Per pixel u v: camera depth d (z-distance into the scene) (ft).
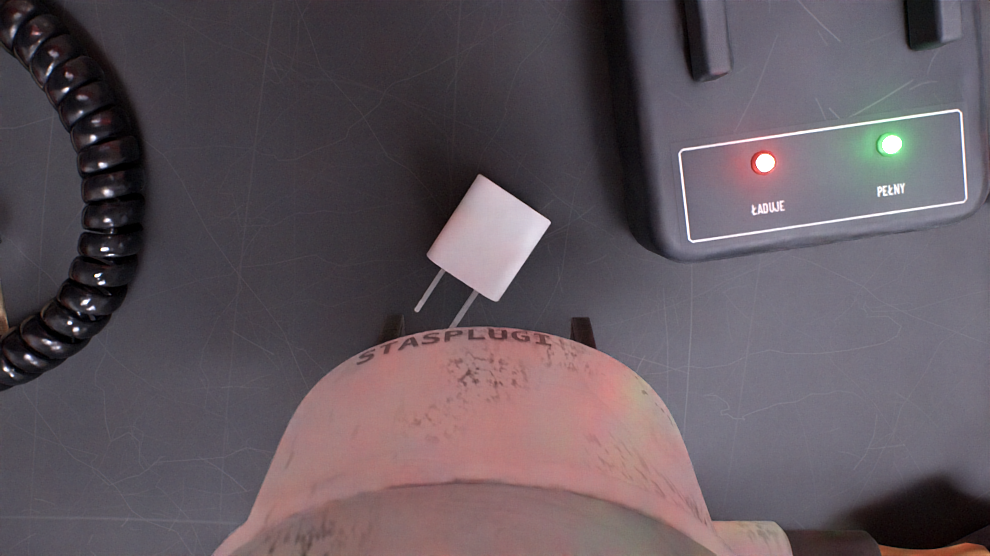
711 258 0.636
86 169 0.687
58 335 0.761
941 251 0.759
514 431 0.313
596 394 0.355
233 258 0.760
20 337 0.716
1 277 0.763
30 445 0.790
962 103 0.608
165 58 0.732
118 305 0.734
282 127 0.741
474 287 0.675
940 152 0.614
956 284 0.764
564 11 0.725
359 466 0.301
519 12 0.725
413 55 0.731
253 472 0.794
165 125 0.741
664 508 0.244
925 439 0.789
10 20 0.664
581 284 0.764
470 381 0.345
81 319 0.715
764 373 0.778
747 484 0.796
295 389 0.781
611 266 0.762
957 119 0.610
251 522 0.249
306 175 0.748
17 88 0.736
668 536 0.231
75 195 0.751
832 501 0.799
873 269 0.762
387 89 0.736
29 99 0.737
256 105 0.738
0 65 0.732
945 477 0.795
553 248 0.759
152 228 0.756
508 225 0.667
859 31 0.601
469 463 0.235
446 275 0.763
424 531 0.209
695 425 0.786
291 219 0.755
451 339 0.385
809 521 0.802
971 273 0.763
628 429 0.341
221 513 0.801
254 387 0.780
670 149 0.615
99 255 0.699
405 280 0.764
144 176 0.728
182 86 0.736
